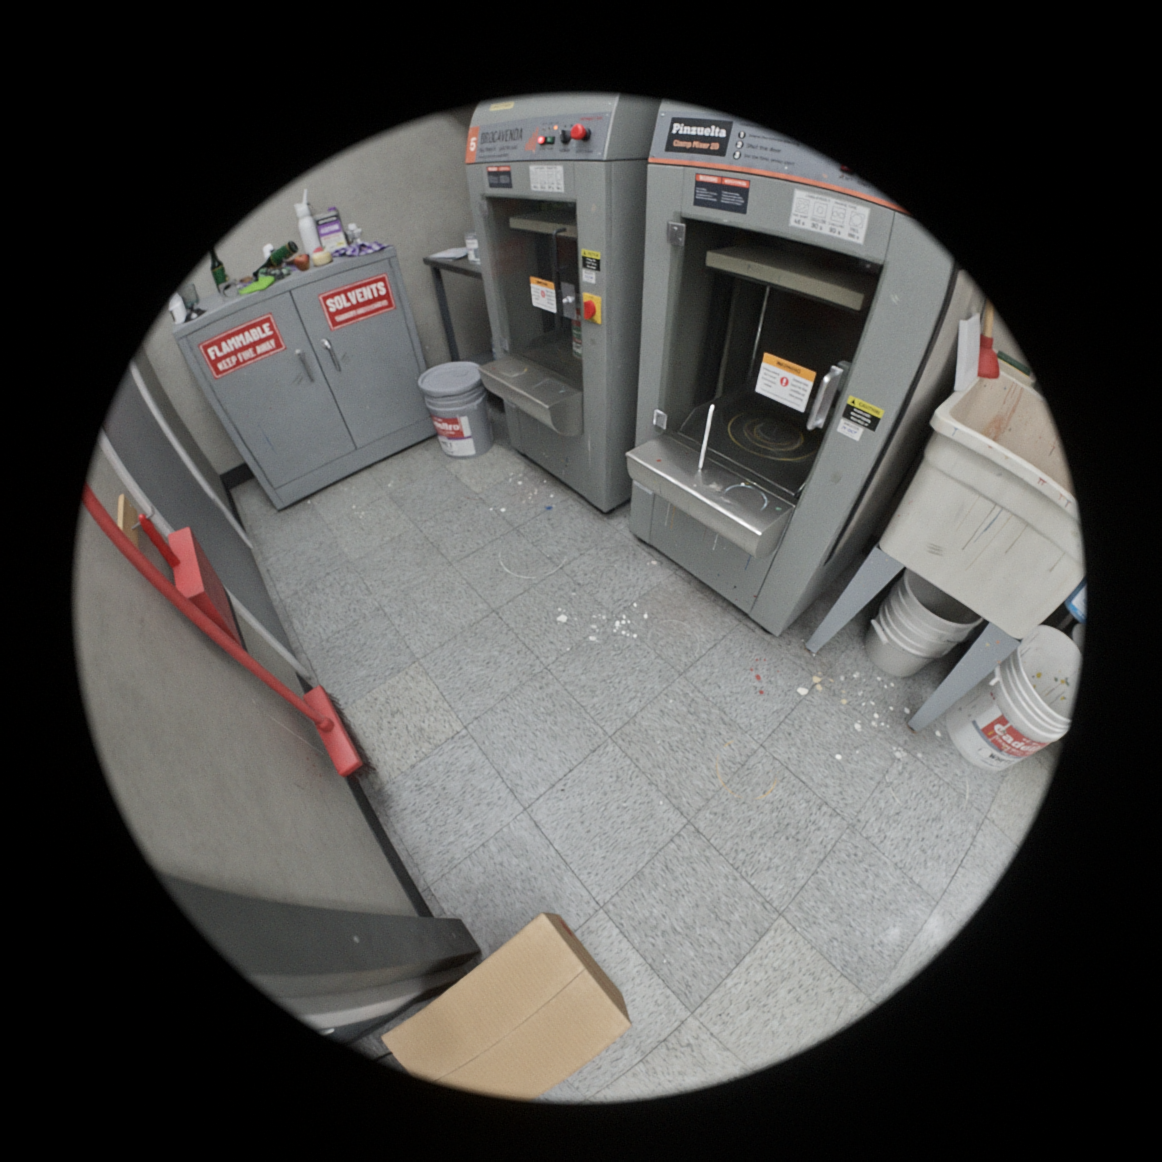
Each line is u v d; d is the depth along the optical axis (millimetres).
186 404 1763
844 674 1341
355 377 1837
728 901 984
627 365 1378
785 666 1370
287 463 1858
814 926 932
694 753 1216
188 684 625
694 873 1029
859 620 1463
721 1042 797
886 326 694
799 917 948
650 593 1576
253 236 1521
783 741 1222
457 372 1980
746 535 1061
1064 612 995
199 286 1497
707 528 1372
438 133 1691
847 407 837
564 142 940
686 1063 773
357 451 2050
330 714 1074
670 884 1017
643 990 880
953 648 1371
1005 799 1050
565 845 1085
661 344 1114
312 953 387
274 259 1526
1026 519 707
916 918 907
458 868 1057
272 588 1676
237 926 311
